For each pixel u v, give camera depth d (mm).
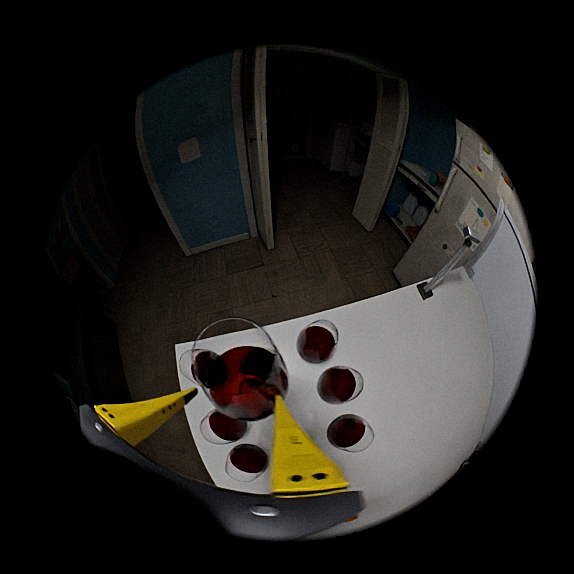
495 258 365
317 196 2035
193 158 857
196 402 384
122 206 1567
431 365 419
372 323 493
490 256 405
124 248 1725
